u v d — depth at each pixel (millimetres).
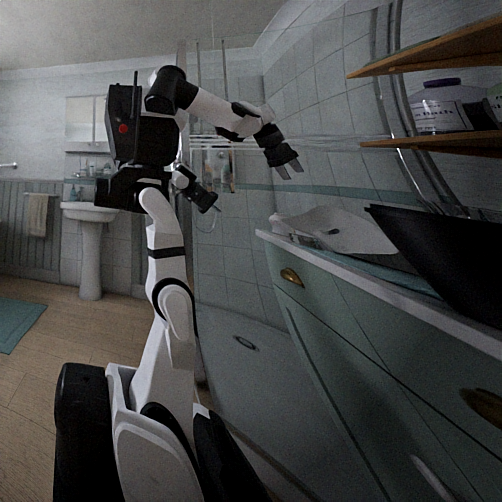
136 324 2143
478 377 749
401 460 1053
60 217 3055
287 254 1134
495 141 1094
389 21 1524
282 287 1228
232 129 939
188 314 965
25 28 2576
